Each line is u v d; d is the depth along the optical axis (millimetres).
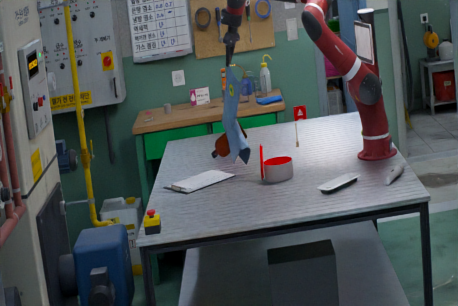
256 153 4744
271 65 5927
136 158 6037
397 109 7257
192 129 5464
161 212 4000
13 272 3984
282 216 3677
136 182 6067
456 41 5772
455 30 5763
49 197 4329
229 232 3640
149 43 5887
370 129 4250
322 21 3938
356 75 3991
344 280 4565
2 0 3801
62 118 5988
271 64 5926
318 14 3938
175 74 5929
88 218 6112
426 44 8764
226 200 4016
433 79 8890
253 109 5434
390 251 5543
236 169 4499
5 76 3824
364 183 3914
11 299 3517
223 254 5239
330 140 4752
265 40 5885
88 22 5634
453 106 9040
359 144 4573
